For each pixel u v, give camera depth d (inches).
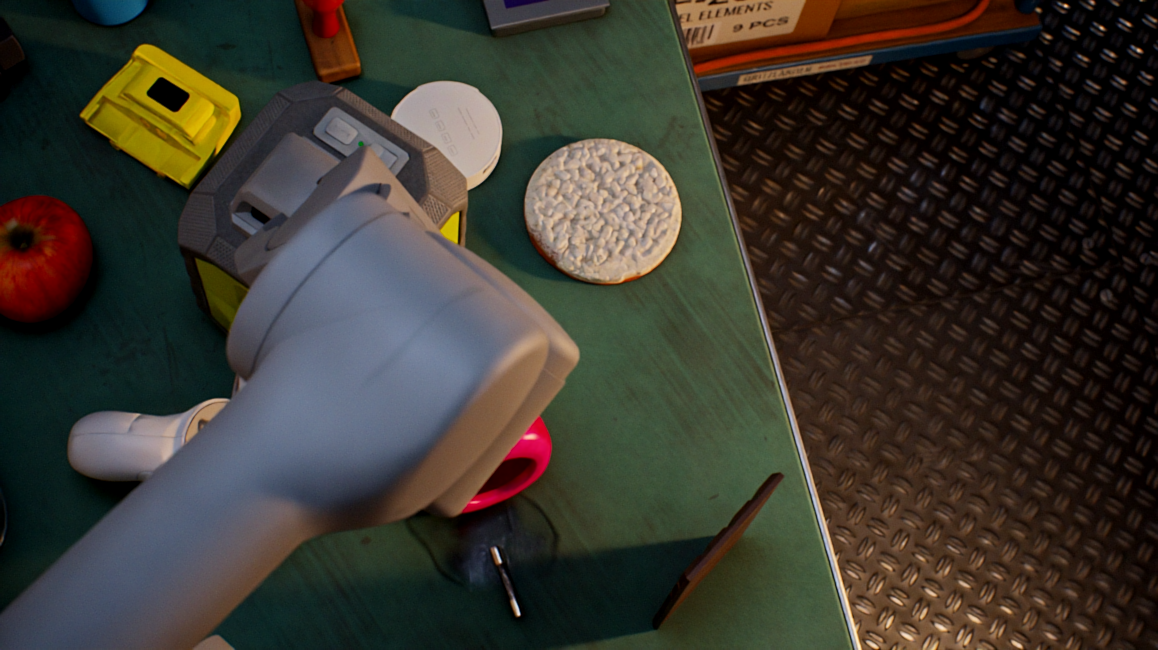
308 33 38.92
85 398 35.66
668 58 40.60
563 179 38.61
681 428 37.07
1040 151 83.04
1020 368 78.40
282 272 17.62
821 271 79.06
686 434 37.03
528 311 20.46
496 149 38.31
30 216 34.67
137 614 15.68
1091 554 75.28
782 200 80.24
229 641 34.08
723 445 37.03
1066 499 76.16
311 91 33.54
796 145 81.46
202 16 39.55
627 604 35.42
